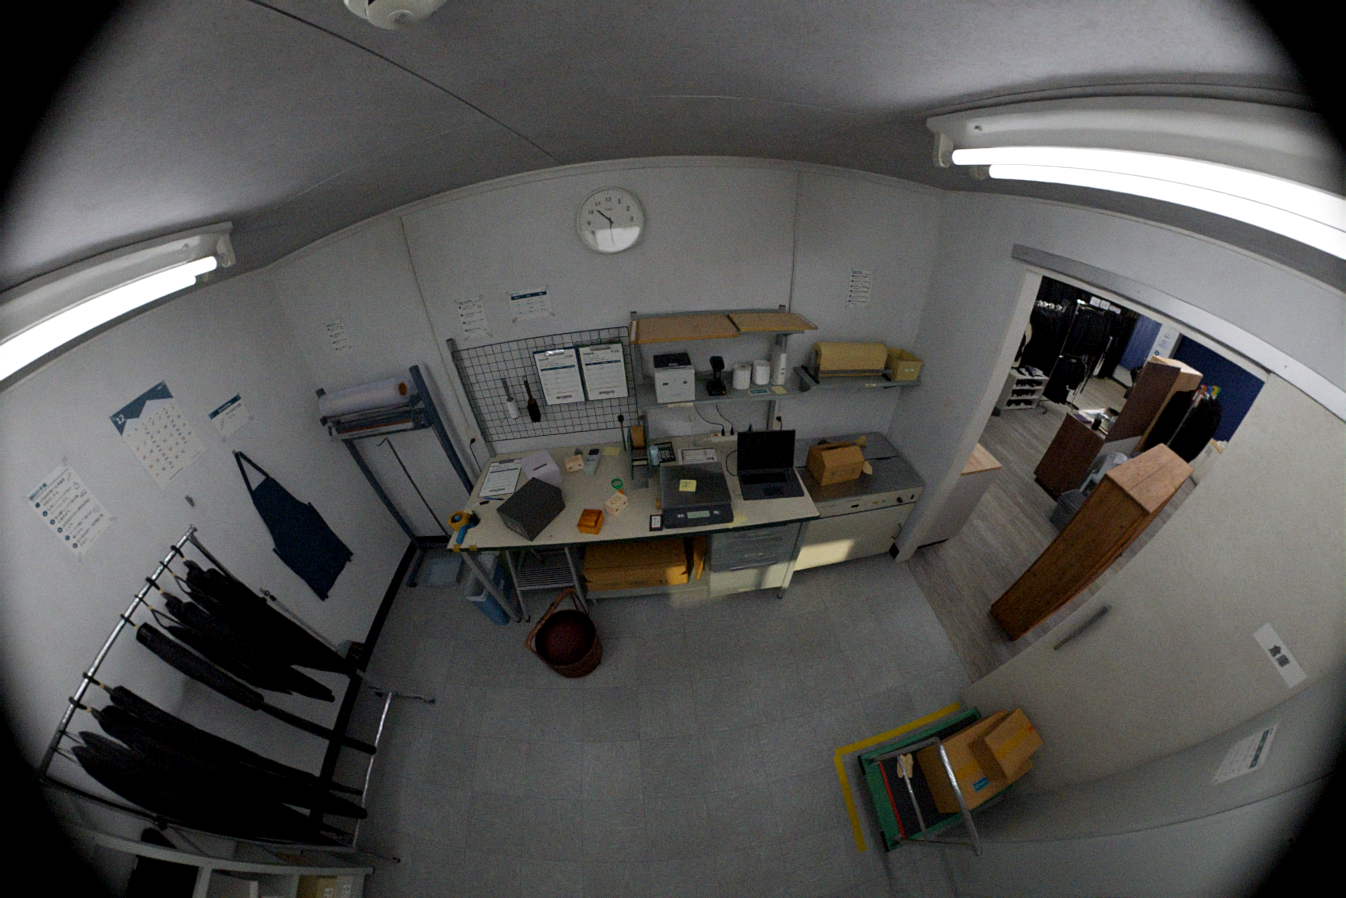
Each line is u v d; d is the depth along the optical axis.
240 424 1.036
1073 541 1.258
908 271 1.634
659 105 0.605
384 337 1.528
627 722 1.586
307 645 0.883
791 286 1.663
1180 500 2.204
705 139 0.953
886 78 0.365
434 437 1.967
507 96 0.431
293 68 0.131
